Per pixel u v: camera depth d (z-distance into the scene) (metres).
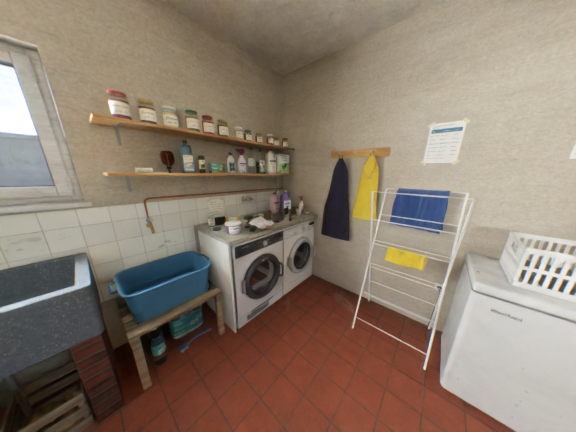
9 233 0.995
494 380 1.011
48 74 0.996
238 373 1.288
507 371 0.969
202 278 1.415
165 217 1.545
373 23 1.446
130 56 1.217
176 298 1.298
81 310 0.864
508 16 1.107
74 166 1.123
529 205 1.190
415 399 1.158
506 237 1.283
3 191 0.994
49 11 0.966
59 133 1.109
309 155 2.209
